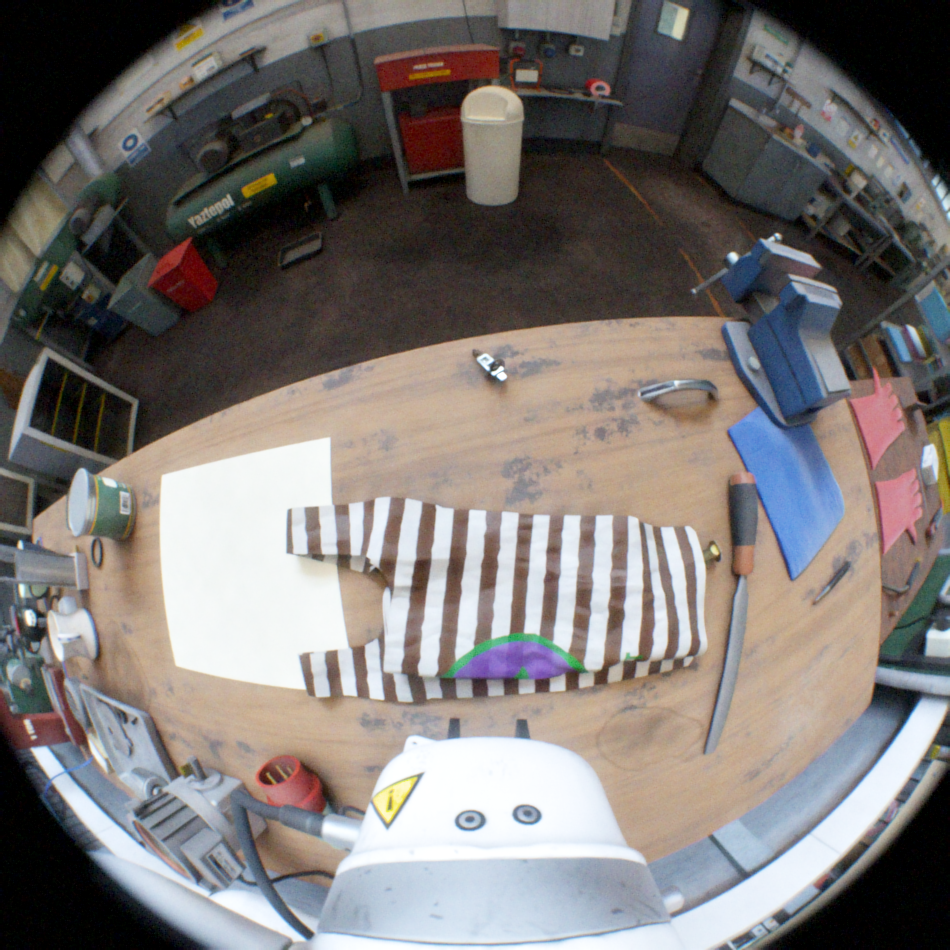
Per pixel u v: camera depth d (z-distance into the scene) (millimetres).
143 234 1133
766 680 255
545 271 1399
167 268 1041
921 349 709
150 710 244
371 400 325
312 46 468
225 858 100
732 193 1517
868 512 288
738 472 305
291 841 212
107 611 273
